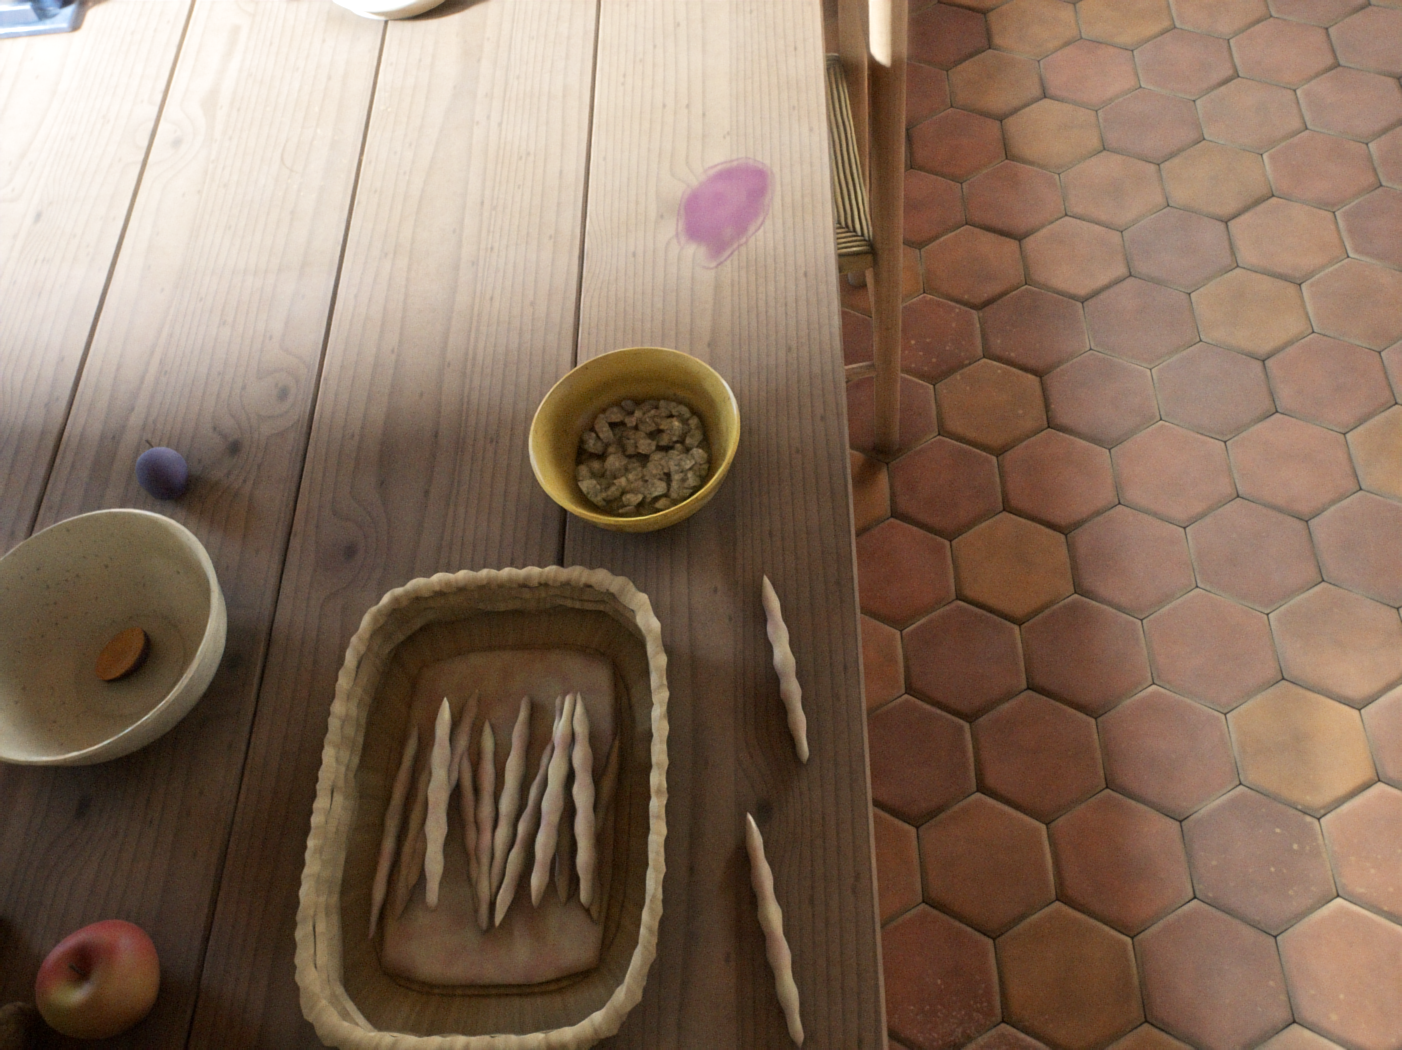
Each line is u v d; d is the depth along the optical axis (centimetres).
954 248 200.8
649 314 104.6
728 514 93.9
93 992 76.4
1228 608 164.2
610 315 105.1
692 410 96.4
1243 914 145.6
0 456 106.3
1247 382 180.9
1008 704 161.9
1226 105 207.9
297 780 87.7
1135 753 156.5
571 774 83.1
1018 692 162.9
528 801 82.7
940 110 217.0
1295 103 206.1
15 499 103.7
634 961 73.7
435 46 125.4
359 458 101.1
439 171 116.5
